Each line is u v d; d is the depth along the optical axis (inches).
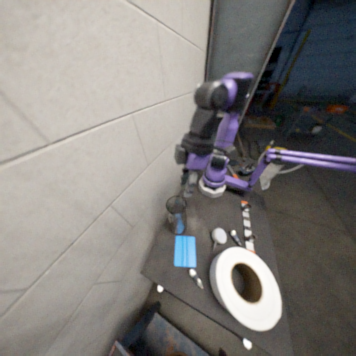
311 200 60.49
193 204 21.37
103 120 8.96
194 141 7.06
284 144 110.26
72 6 5.61
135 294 25.82
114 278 16.14
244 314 8.49
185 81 20.69
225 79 6.08
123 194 13.54
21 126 5.25
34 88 5.29
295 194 64.29
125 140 11.66
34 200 6.37
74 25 5.90
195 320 32.32
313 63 227.63
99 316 15.01
